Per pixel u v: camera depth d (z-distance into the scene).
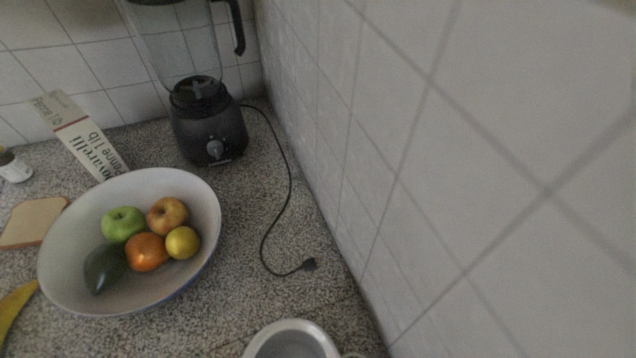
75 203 0.562
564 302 0.171
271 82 0.777
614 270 0.143
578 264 0.157
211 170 0.737
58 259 0.522
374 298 0.488
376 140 0.326
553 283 0.174
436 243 0.274
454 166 0.223
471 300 0.249
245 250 0.612
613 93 0.125
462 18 0.180
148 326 0.524
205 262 0.494
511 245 0.194
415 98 0.243
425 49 0.216
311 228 0.644
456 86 0.199
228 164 0.749
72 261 0.537
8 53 0.635
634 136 0.123
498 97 0.172
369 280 0.486
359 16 0.287
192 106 0.625
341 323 0.531
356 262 0.525
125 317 0.532
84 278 0.500
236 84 0.858
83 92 0.732
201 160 0.707
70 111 0.568
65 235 0.546
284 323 0.411
